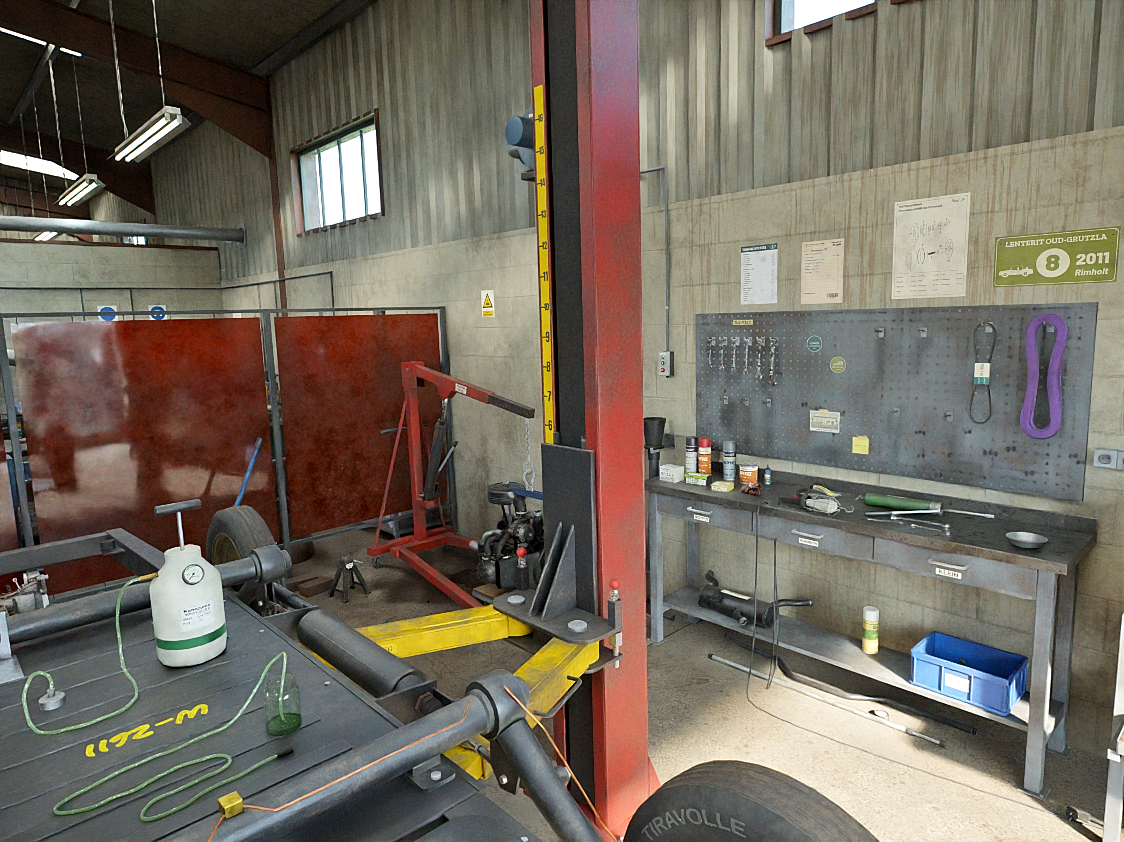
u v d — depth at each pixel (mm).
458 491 5884
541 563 4093
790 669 3541
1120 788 2261
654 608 3854
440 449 4925
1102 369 2642
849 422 3355
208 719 1496
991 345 2882
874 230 3186
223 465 9217
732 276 3747
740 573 3930
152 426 8712
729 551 3967
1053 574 2465
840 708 3182
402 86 5840
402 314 6200
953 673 2819
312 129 7026
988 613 3027
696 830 1135
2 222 7085
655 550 3799
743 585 3925
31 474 4209
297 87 7222
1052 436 2765
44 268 8135
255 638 1886
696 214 3865
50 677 1707
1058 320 2653
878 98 3108
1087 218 2622
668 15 3856
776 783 1100
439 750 1306
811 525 3115
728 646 3804
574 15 2133
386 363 5409
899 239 3111
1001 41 2775
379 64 6055
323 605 4529
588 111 2118
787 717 3125
